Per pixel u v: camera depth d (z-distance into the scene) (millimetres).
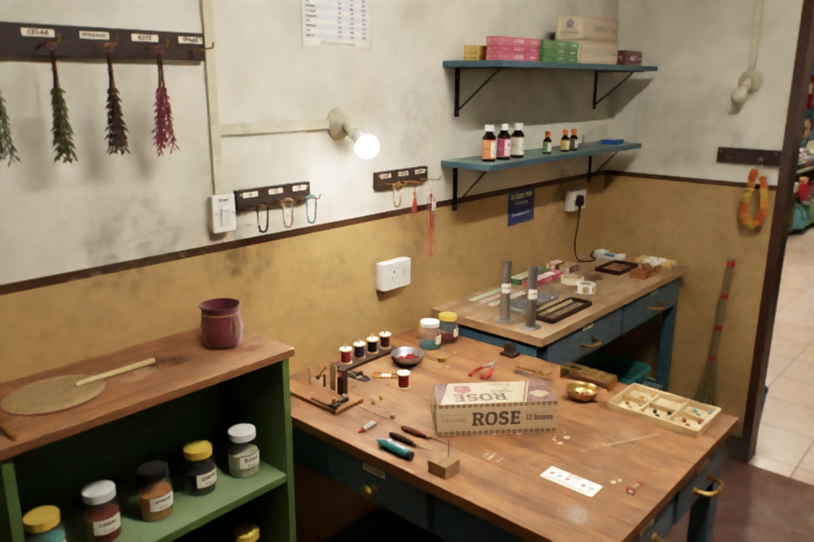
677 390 3266
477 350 2224
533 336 2209
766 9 2727
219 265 1785
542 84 2761
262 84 1786
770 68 2757
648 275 2857
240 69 1730
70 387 1406
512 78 2601
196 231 1718
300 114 1894
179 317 1725
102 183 1524
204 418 1821
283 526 1761
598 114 3147
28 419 1285
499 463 1569
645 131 3132
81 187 1491
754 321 2980
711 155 2966
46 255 1462
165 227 1654
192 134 1664
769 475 3019
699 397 3043
